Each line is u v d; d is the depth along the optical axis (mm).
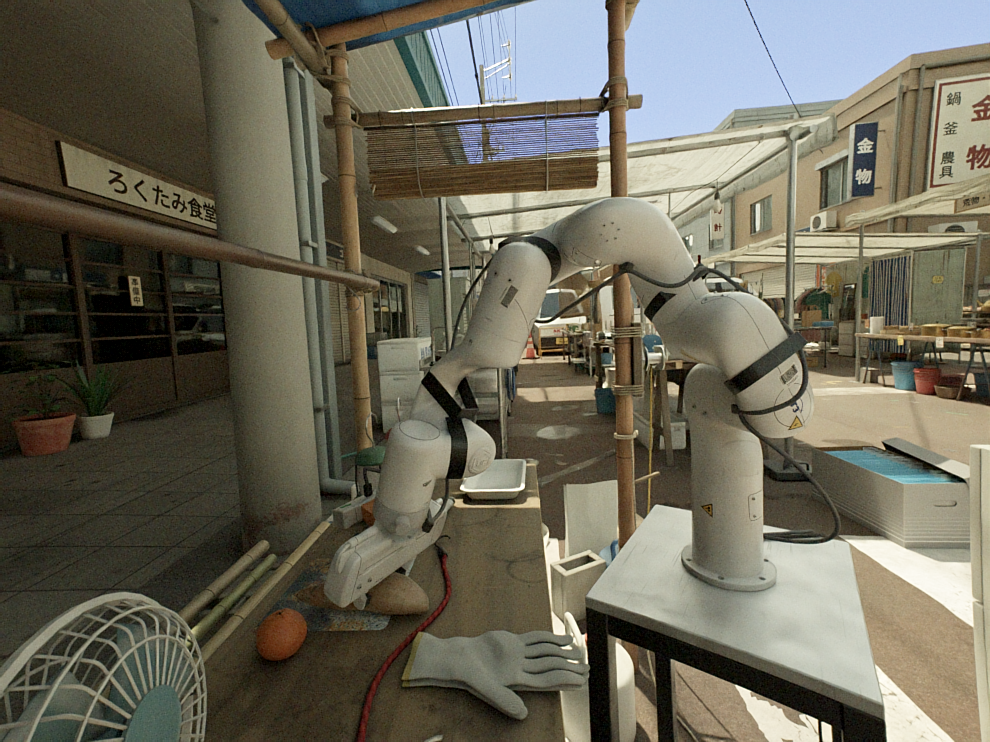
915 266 7627
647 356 1326
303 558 830
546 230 692
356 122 1362
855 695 469
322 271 1006
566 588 1637
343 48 1318
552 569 1705
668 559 713
